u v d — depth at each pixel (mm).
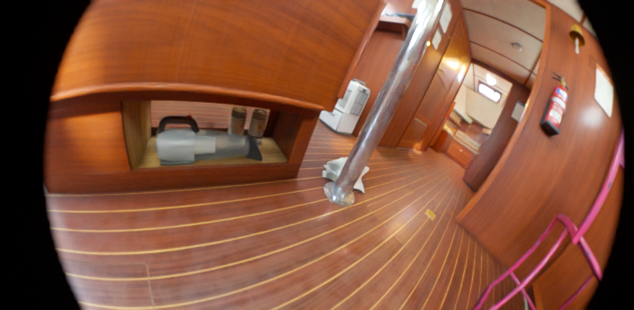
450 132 3898
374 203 737
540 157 501
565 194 337
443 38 1178
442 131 3467
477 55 1748
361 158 577
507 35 867
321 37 324
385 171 1123
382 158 1337
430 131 2390
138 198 251
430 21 354
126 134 200
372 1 316
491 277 517
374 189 847
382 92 494
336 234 502
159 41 134
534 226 502
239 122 576
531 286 387
